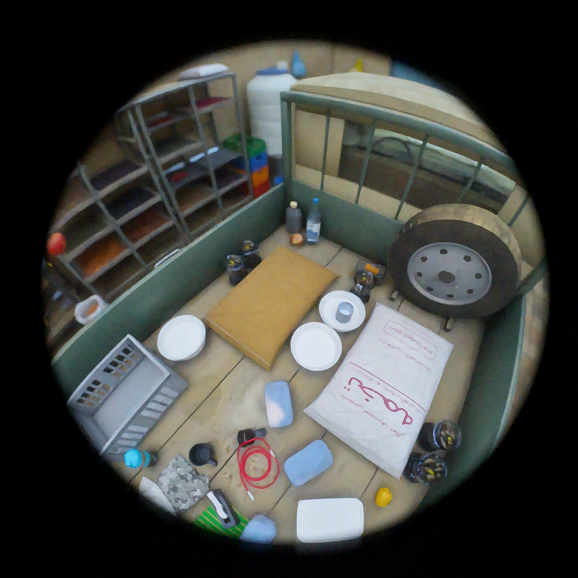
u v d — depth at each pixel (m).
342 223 1.375
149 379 0.987
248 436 0.818
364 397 0.829
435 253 0.950
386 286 1.315
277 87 2.229
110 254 1.986
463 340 1.108
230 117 2.634
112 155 1.823
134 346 0.964
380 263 1.403
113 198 2.017
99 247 2.054
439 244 0.916
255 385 0.992
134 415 0.744
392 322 1.020
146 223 2.238
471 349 1.077
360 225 1.302
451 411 0.909
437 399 0.943
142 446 0.825
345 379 0.882
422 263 1.026
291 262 1.236
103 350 0.916
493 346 0.947
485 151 0.677
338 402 0.837
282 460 0.821
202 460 0.803
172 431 0.870
